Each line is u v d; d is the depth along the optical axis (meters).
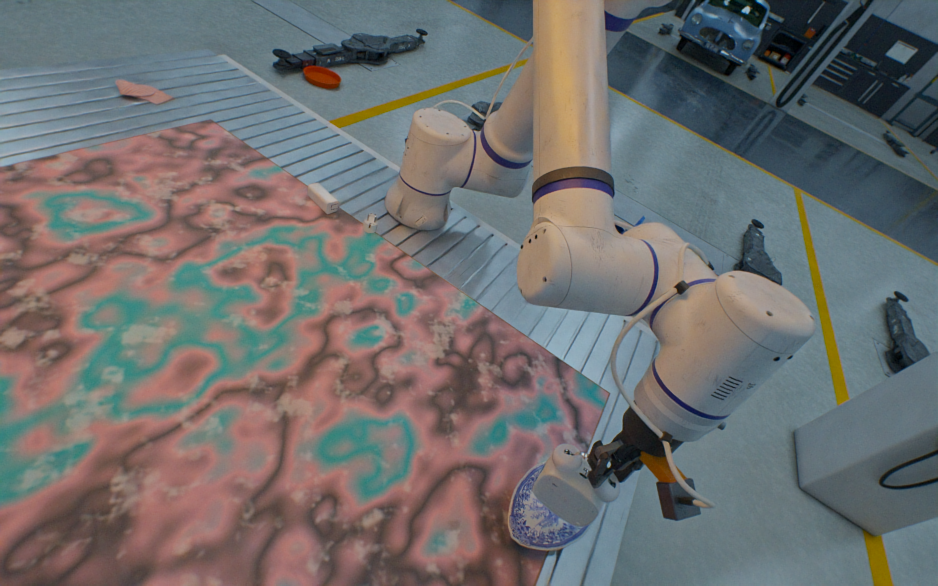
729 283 0.442
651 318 0.533
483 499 0.791
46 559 0.559
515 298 1.196
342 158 1.396
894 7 12.747
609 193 0.520
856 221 5.377
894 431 1.800
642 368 1.169
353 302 1.004
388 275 1.099
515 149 1.090
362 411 0.831
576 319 1.219
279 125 1.400
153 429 0.698
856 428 1.981
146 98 1.267
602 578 0.765
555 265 0.471
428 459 0.809
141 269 0.886
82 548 0.576
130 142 1.126
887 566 1.933
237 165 1.200
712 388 0.462
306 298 0.969
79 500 0.609
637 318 0.508
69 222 0.907
